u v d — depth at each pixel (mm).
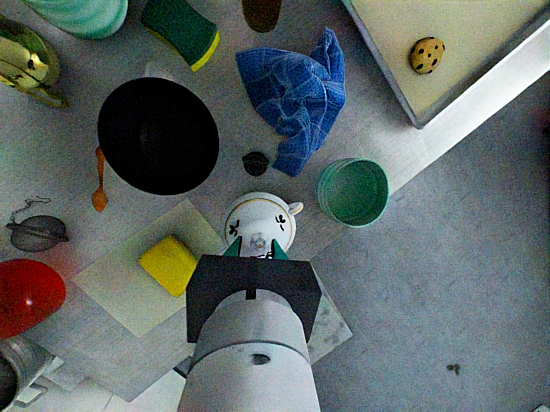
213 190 354
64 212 327
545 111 1438
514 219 1597
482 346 1845
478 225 1559
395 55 347
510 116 1406
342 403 1739
